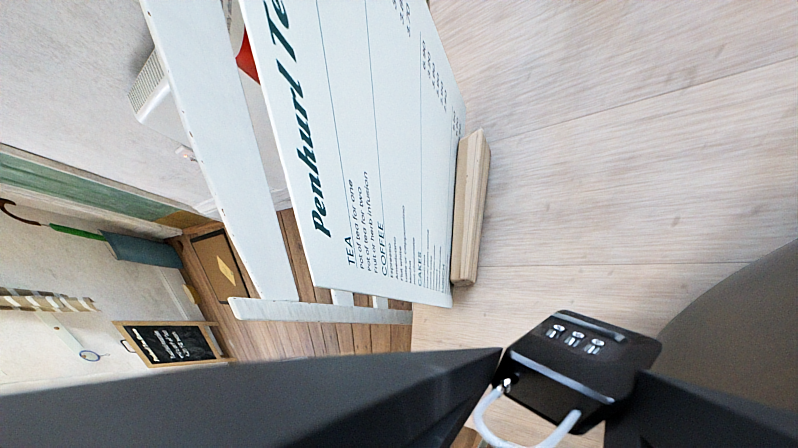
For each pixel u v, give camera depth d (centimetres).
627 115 13.7
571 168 15.9
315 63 7.9
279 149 7.7
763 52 10.9
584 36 13.2
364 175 10.8
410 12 10.5
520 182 17.7
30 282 160.0
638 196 15.0
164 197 113.6
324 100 8.4
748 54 11.1
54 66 48.8
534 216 18.2
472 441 119.7
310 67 7.8
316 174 8.9
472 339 26.4
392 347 116.6
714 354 9.6
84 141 74.2
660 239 15.4
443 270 20.5
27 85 54.4
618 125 14.0
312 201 9.1
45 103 59.5
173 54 18.9
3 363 162.6
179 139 57.5
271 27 6.7
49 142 76.5
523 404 5.3
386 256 13.6
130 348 210.8
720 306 11.2
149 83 44.5
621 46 12.7
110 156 81.5
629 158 14.4
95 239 165.5
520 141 16.6
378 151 11.1
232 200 24.9
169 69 19.0
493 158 17.8
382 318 48.9
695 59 11.8
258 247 28.3
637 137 13.9
